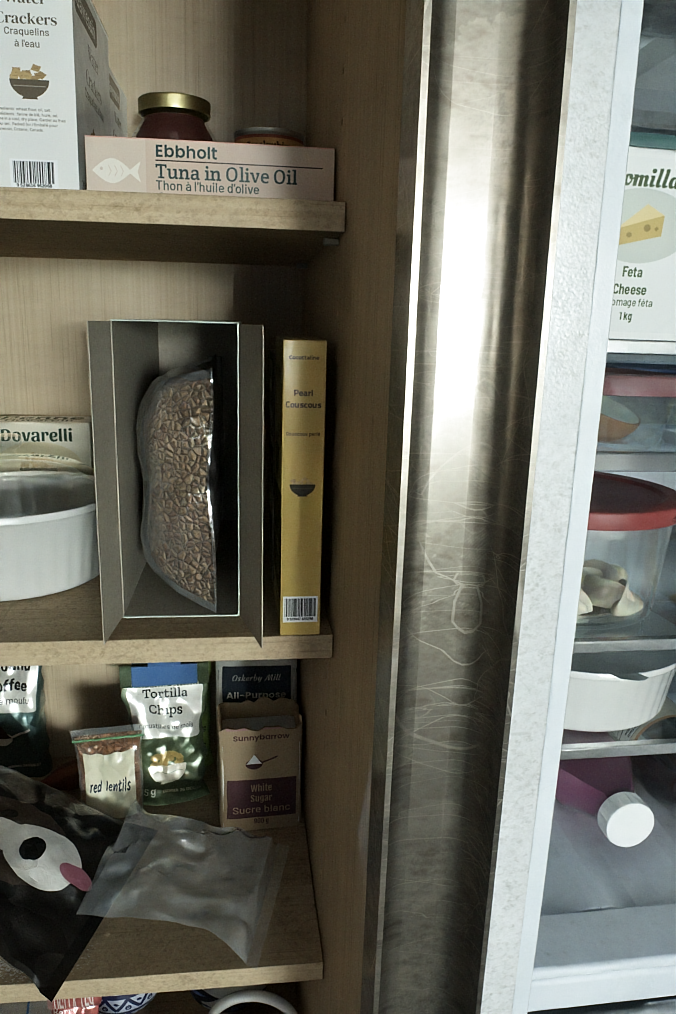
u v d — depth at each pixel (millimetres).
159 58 746
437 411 354
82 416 809
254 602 541
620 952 526
